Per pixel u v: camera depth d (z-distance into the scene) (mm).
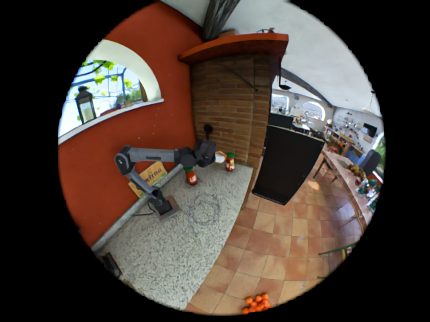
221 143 852
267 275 394
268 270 449
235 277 442
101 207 189
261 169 946
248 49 344
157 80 408
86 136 136
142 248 217
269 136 749
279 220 1036
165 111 556
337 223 543
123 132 325
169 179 696
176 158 328
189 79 642
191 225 403
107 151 252
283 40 188
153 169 557
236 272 499
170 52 371
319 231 627
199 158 350
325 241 443
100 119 182
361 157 997
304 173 661
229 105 649
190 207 504
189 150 365
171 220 412
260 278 382
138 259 155
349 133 1784
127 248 176
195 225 406
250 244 812
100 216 166
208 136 875
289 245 658
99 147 208
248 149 763
